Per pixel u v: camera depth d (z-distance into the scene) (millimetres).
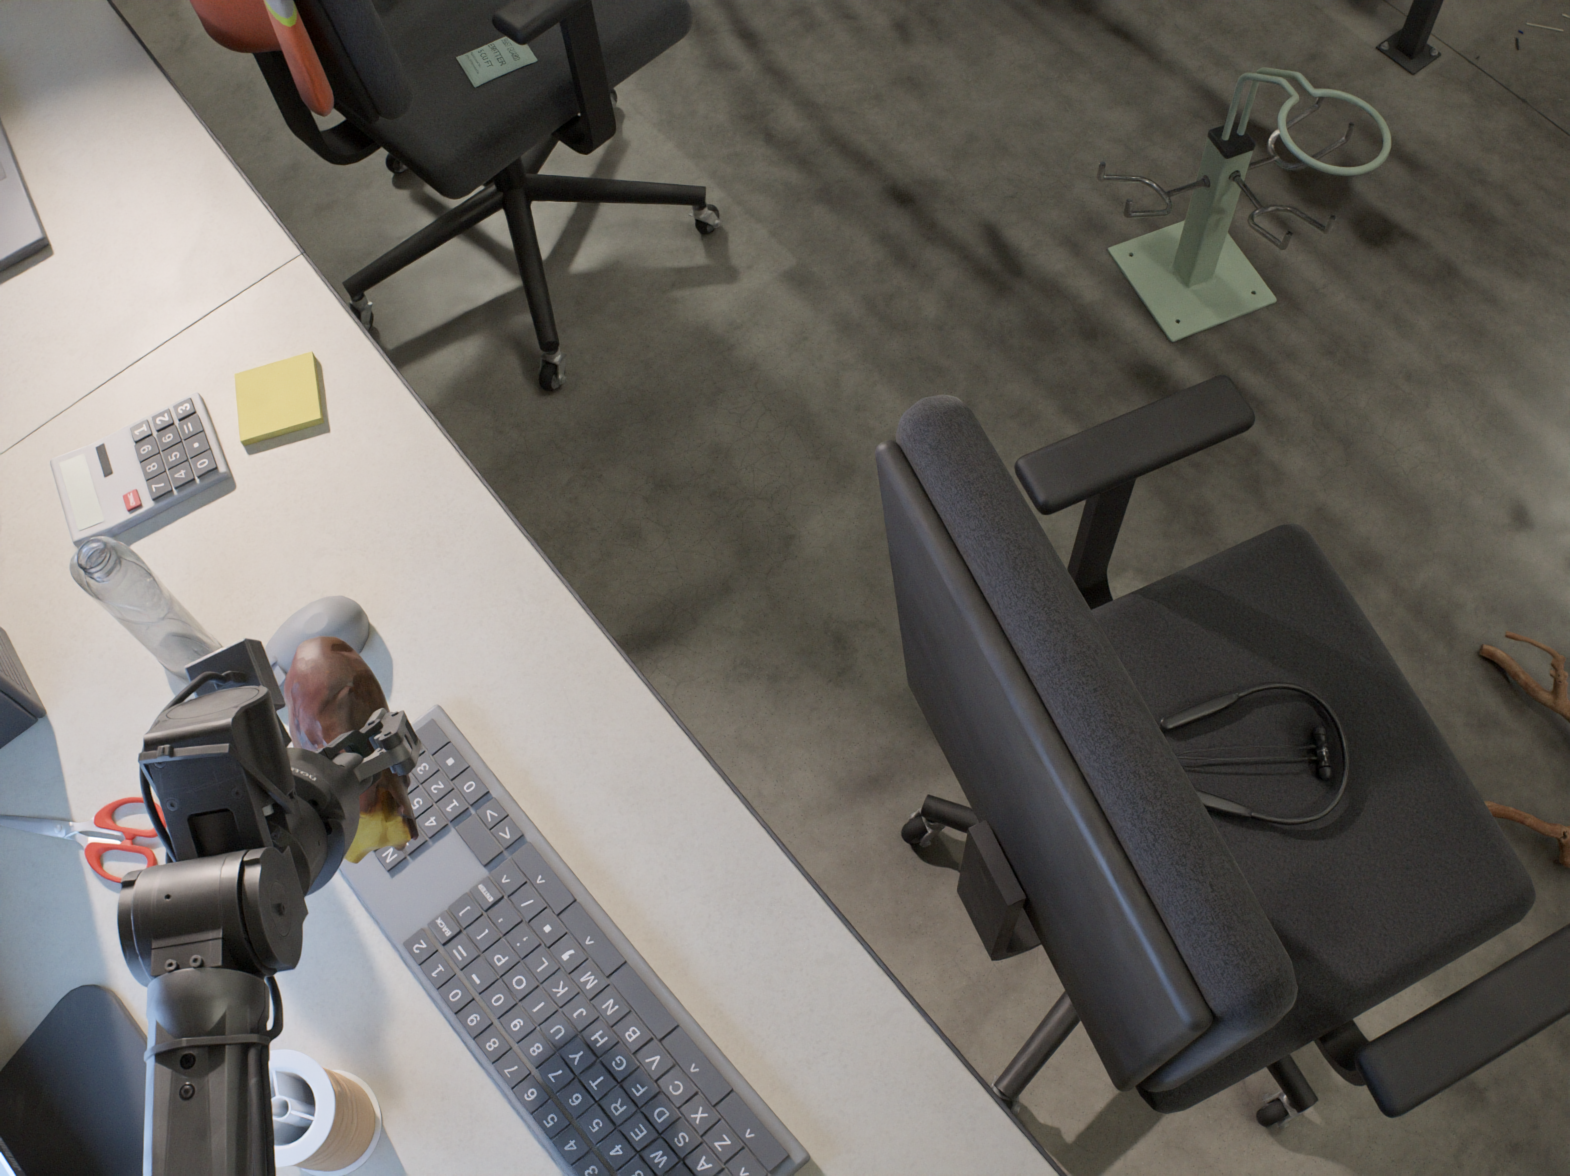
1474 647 1867
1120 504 1334
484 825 1021
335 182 2329
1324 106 2334
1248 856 1268
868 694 1872
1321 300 2142
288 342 1250
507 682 1090
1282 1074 1521
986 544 826
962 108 2347
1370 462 2006
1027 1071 1538
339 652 905
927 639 1007
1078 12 2452
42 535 1168
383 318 2189
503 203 2122
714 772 1052
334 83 1560
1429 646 1871
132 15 2573
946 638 923
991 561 822
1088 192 2253
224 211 1329
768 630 1919
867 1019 965
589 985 962
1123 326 2129
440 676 1095
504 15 1525
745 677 1889
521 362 2137
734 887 1011
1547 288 2144
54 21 1484
